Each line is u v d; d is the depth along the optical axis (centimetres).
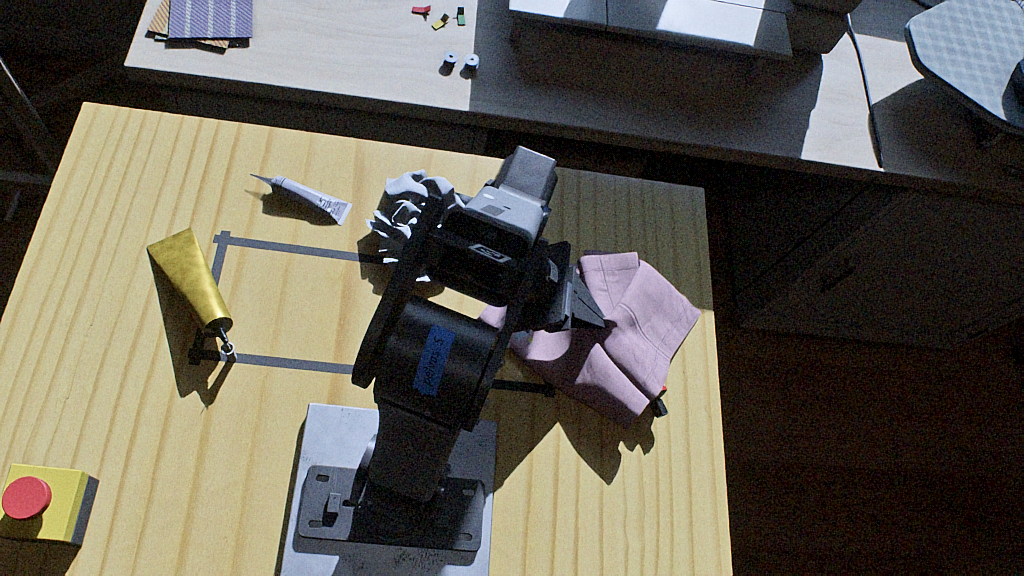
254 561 73.1
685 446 85.7
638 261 92.9
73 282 82.0
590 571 78.0
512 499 79.9
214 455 76.8
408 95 98.0
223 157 91.8
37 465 73.5
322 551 72.9
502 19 106.6
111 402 77.3
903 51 118.3
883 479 167.6
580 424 84.7
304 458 76.4
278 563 73.4
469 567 74.5
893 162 107.4
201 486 75.3
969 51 108.1
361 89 97.2
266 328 83.5
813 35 109.5
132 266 83.9
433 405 40.9
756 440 166.6
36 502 65.0
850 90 112.3
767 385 173.0
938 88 116.0
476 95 99.9
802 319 166.9
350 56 99.2
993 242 131.7
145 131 91.6
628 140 102.5
